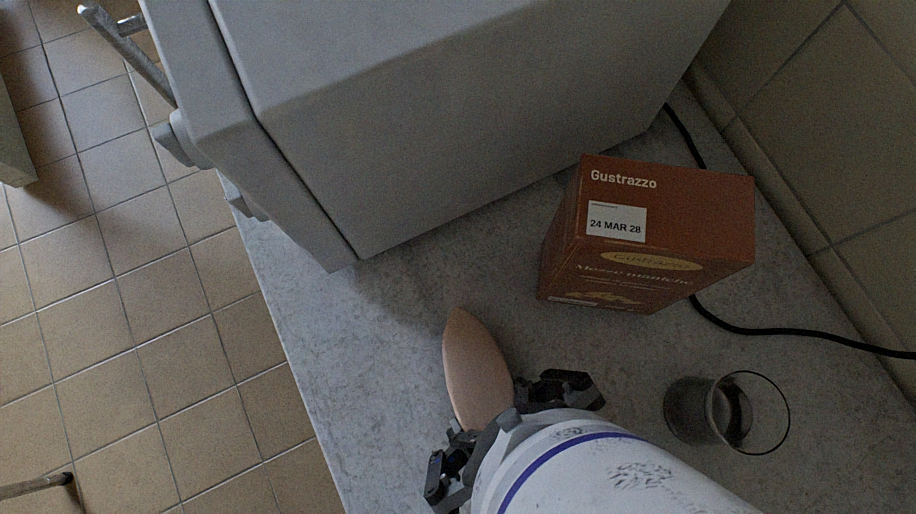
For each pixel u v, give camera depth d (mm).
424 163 352
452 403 412
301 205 328
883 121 380
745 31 460
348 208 360
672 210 305
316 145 275
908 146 371
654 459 191
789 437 444
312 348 462
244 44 248
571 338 467
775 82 454
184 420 1271
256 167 270
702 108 538
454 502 331
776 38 434
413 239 493
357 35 250
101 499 1218
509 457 236
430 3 256
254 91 241
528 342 465
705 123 532
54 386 1292
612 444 206
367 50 248
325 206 343
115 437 1258
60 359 1311
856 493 432
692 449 440
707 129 530
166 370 1305
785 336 469
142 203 1436
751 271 487
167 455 1247
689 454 439
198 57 248
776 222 501
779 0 416
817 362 463
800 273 487
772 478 434
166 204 1436
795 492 431
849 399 454
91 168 1465
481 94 306
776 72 448
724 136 545
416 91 273
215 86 243
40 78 1548
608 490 172
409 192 383
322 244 397
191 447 1253
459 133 337
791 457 439
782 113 461
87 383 1294
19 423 1266
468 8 255
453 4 256
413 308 473
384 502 426
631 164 314
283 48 248
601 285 394
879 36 358
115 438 1258
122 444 1254
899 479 435
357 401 449
